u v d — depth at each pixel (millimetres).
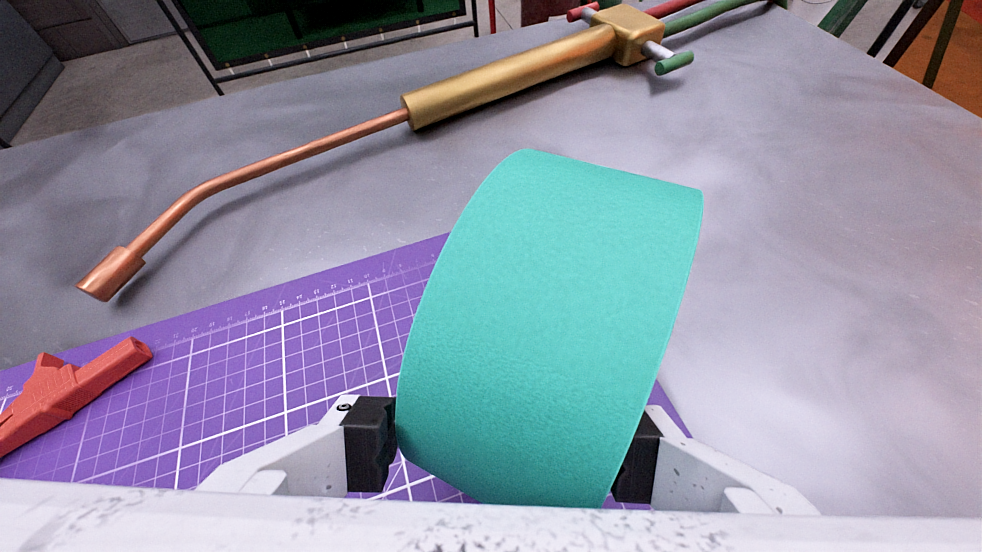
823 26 1427
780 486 69
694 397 173
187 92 2211
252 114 341
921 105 273
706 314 195
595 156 270
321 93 351
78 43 2586
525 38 377
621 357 72
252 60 1700
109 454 177
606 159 267
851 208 225
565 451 76
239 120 337
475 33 1861
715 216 231
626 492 89
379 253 233
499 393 79
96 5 2464
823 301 194
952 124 259
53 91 2390
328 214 260
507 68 299
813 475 152
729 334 188
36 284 247
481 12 2473
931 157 243
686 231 81
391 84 349
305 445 79
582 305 76
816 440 159
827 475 151
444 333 83
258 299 221
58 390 182
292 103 345
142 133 340
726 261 212
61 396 181
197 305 226
